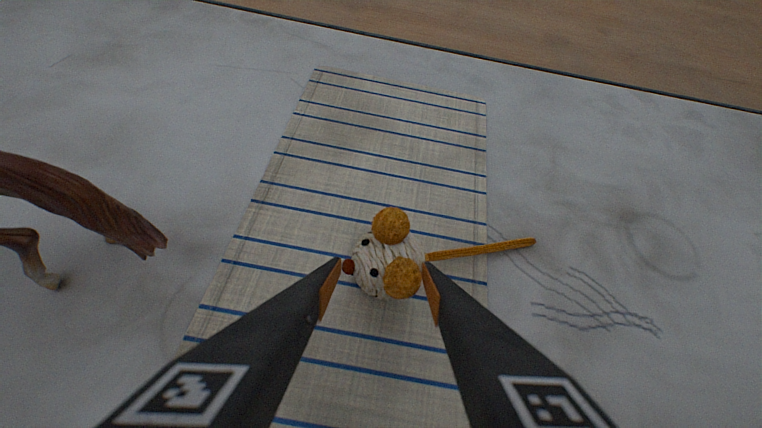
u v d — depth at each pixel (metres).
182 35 0.354
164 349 0.193
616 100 0.384
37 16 0.342
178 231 0.233
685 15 0.536
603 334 0.230
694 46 0.481
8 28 0.326
